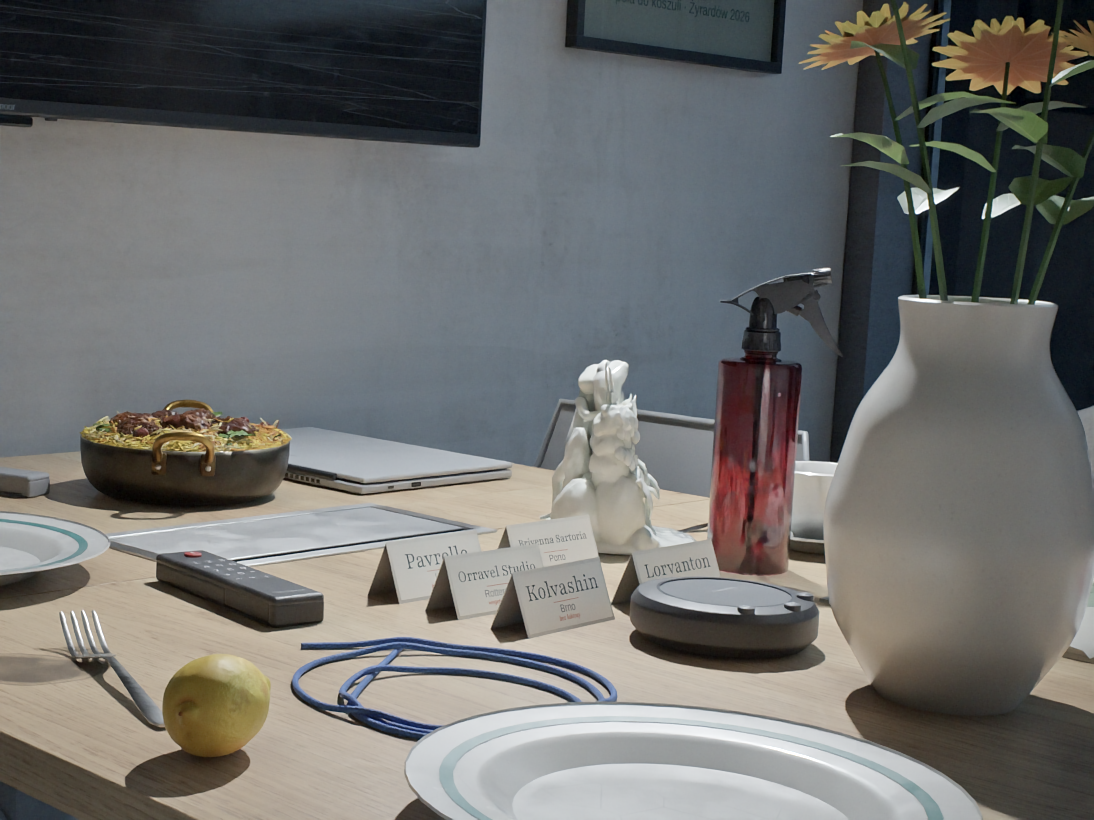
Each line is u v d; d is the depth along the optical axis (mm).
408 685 1068
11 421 1966
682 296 2755
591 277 2603
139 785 869
